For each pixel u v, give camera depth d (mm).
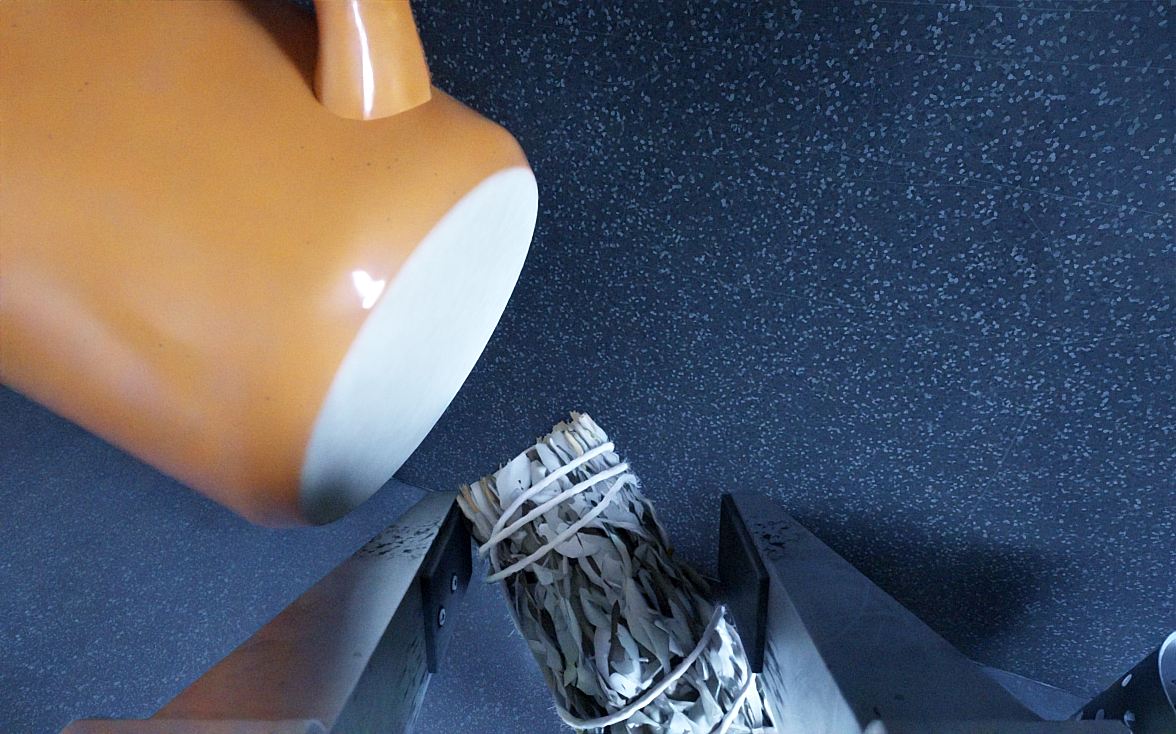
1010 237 238
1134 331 244
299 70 77
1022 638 361
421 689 106
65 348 72
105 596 387
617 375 344
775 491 357
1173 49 192
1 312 72
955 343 270
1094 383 261
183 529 430
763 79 234
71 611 378
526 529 114
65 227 68
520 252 122
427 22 263
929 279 258
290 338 68
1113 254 230
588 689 112
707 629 116
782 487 353
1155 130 205
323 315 69
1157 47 193
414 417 113
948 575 351
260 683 77
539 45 254
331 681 77
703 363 320
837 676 78
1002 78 210
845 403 307
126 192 68
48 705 335
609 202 284
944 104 220
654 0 231
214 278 68
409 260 74
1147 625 326
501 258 110
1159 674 252
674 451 364
